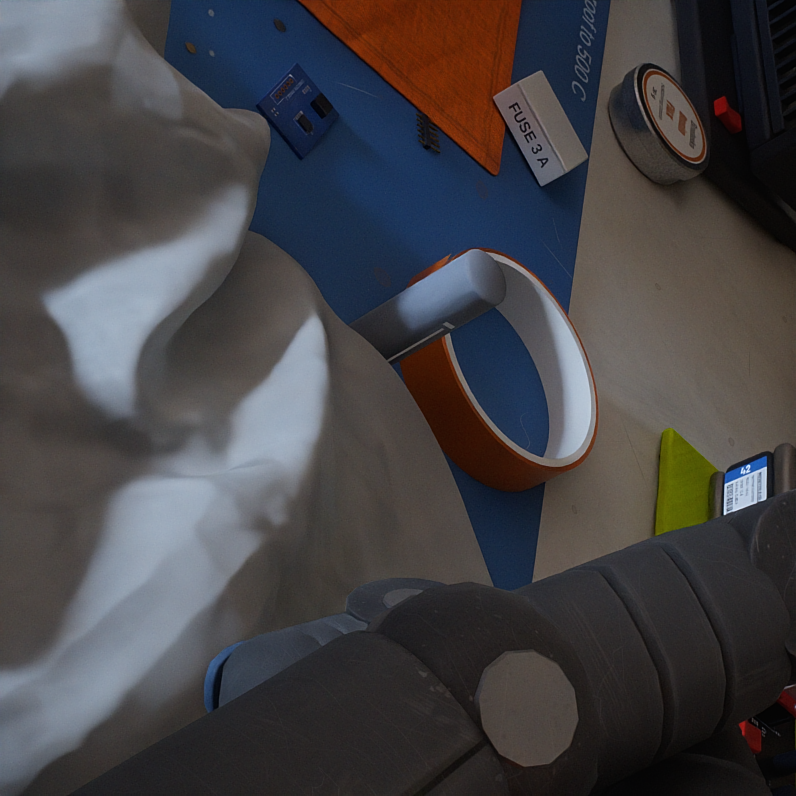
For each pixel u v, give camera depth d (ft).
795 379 2.406
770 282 2.484
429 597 0.563
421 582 0.794
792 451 1.924
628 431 1.963
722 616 0.583
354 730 0.496
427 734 0.503
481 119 1.979
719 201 2.462
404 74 1.884
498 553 1.645
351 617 0.753
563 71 2.219
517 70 2.116
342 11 1.836
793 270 2.575
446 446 1.640
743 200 2.460
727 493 1.950
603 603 0.568
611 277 2.093
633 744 0.561
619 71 2.377
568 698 0.535
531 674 0.532
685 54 2.520
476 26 2.069
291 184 1.634
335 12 1.824
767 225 2.509
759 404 2.276
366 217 1.712
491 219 1.908
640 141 2.243
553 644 0.545
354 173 1.728
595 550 1.798
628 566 0.584
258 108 1.641
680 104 2.335
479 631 0.537
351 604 0.763
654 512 1.931
